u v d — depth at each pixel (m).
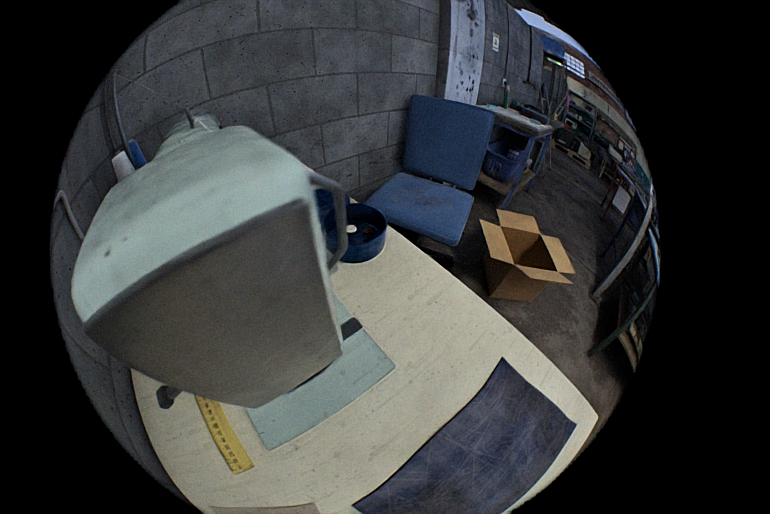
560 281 0.735
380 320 0.280
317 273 0.077
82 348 0.103
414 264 0.344
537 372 0.205
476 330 0.261
